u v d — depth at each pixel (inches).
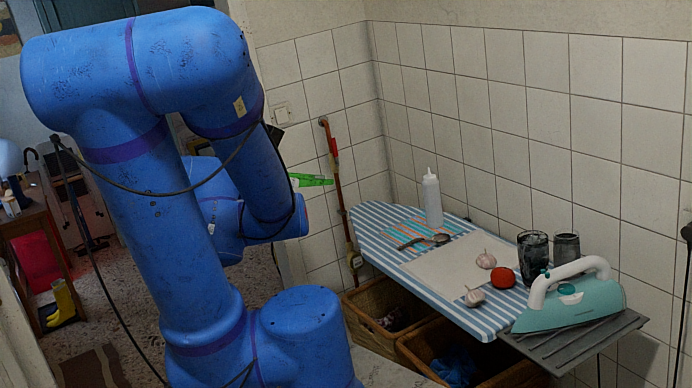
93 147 32.02
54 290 136.77
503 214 73.89
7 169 144.55
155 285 38.44
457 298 62.12
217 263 40.41
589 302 54.45
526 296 60.48
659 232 54.43
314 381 43.96
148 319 134.19
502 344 81.28
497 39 64.51
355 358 55.44
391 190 97.67
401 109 86.57
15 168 146.20
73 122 31.19
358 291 91.12
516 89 64.55
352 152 92.10
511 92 65.39
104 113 30.81
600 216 60.08
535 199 67.80
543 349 53.28
